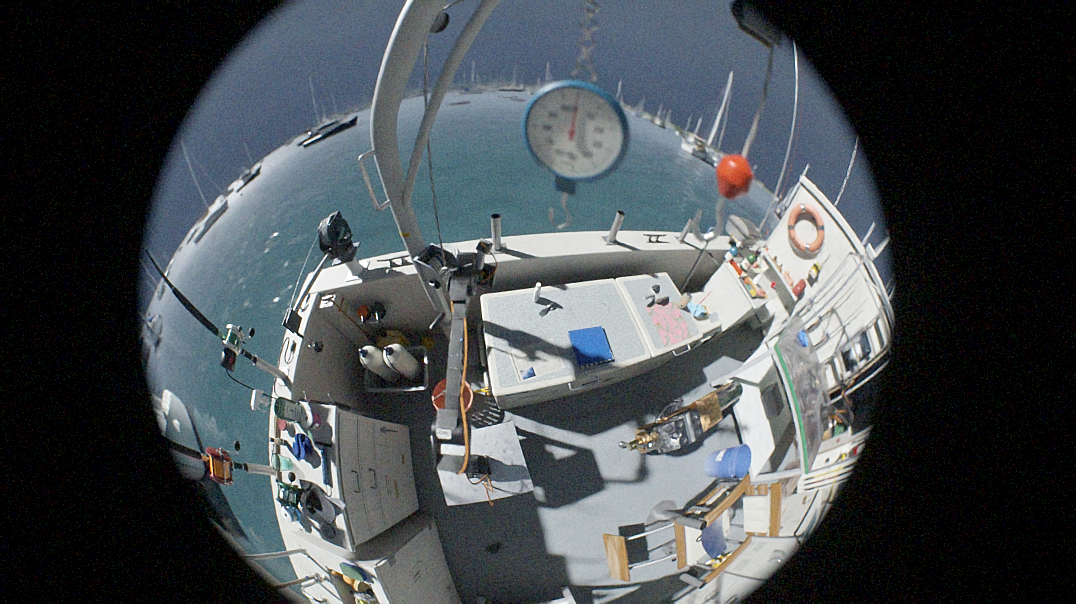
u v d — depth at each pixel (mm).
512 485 712
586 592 437
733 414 1211
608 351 1040
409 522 727
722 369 1516
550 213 414
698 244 1427
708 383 1450
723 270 1336
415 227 697
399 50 188
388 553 343
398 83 273
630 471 1100
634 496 969
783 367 664
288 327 526
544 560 700
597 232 1375
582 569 613
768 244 1493
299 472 379
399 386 1456
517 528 883
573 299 1234
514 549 769
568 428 1336
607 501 976
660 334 1098
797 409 440
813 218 649
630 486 1026
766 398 969
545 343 1070
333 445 507
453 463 383
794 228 978
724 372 1493
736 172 156
